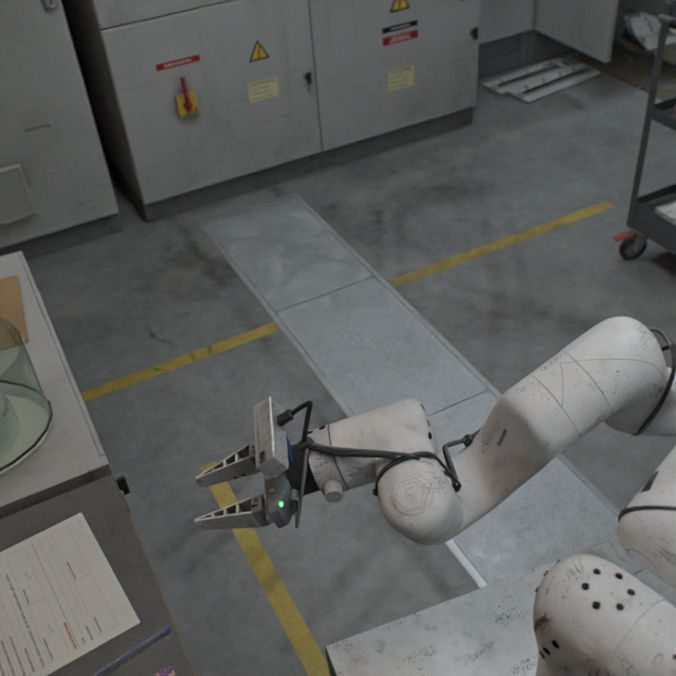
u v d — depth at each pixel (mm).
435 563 2045
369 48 3403
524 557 2037
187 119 3206
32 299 1556
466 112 3863
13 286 1589
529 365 2579
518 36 4269
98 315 2940
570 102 4017
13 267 1646
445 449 912
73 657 979
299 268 3074
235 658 1886
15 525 1139
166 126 3182
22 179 3016
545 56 4423
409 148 3762
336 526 2153
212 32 3064
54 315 2958
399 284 2957
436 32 3509
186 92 3098
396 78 3542
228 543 2135
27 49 2802
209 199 3486
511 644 1001
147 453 2402
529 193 3382
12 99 2868
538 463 861
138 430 2478
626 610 680
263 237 3258
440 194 3426
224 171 3404
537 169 3531
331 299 2912
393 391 2527
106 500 1163
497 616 1031
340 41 3325
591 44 3891
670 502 715
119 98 3038
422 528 815
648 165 3491
